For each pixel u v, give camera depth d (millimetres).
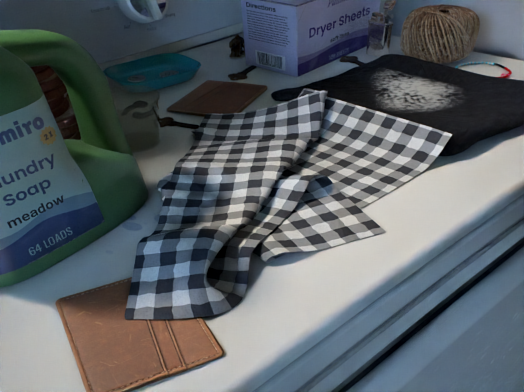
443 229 468
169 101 703
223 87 722
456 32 724
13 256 418
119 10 785
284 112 623
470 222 480
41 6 724
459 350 553
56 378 361
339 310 399
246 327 388
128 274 438
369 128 588
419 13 741
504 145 577
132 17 787
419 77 699
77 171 434
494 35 815
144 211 508
